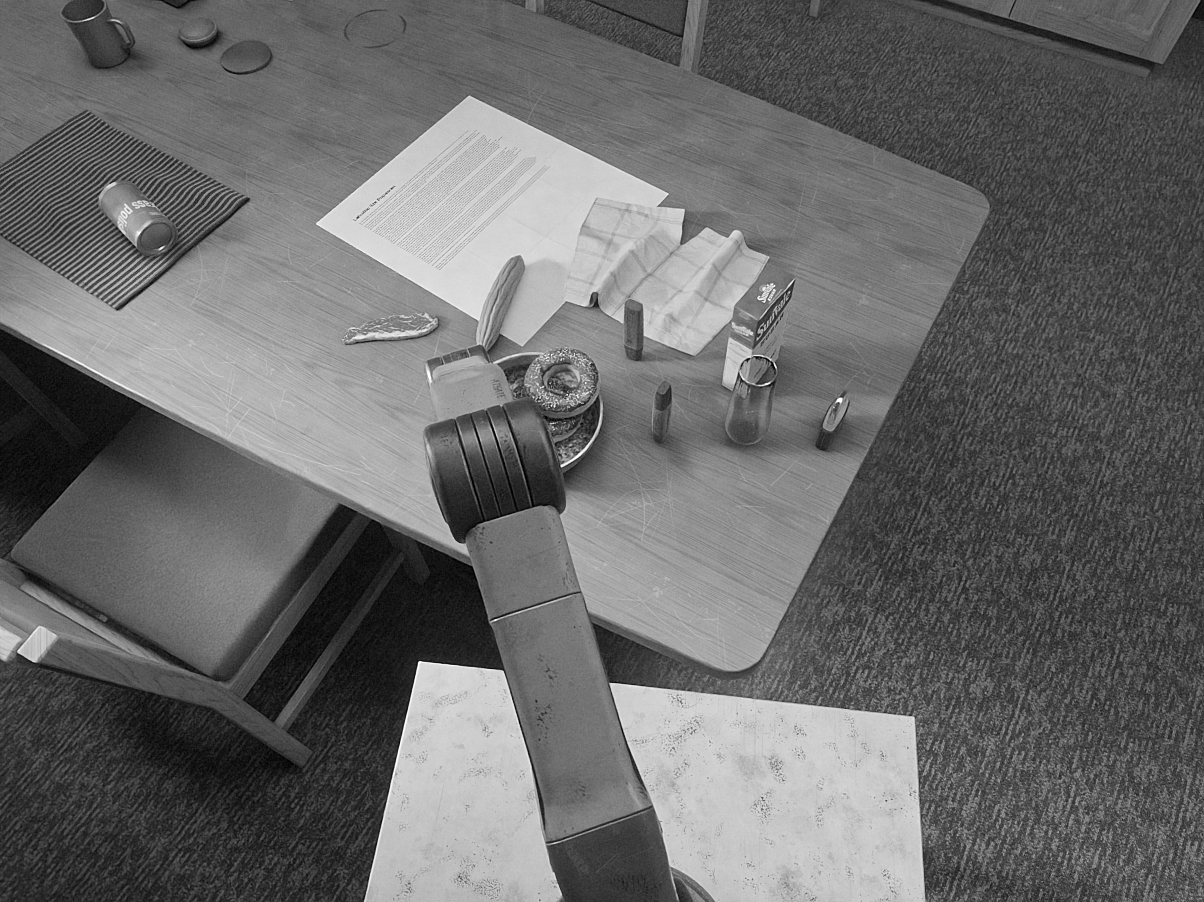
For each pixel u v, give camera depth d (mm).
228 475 1526
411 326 1343
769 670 1823
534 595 561
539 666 562
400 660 1854
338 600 1924
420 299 1381
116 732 1793
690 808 991
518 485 551
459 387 637
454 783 1011
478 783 1010
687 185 1492
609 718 570
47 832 1701
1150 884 1608
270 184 1518
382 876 964
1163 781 1696
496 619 560
